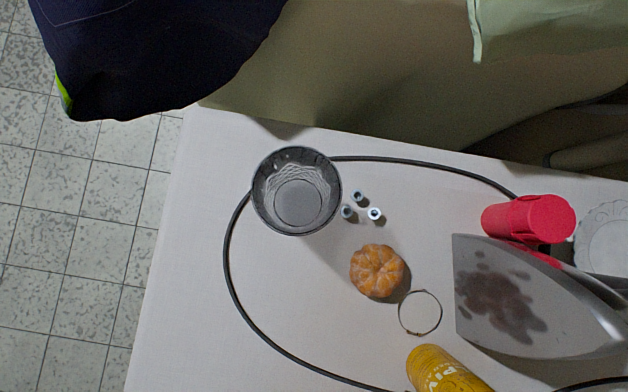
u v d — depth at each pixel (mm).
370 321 432
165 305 427
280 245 438
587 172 661
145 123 1299
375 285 397
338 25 429
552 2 247
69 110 498
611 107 591
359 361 427
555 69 460
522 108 583
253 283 432
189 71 551
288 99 693
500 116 619
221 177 445
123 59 436
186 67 543
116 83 484
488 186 455
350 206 429
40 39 1320
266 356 424
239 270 434
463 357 431
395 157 455
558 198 353
